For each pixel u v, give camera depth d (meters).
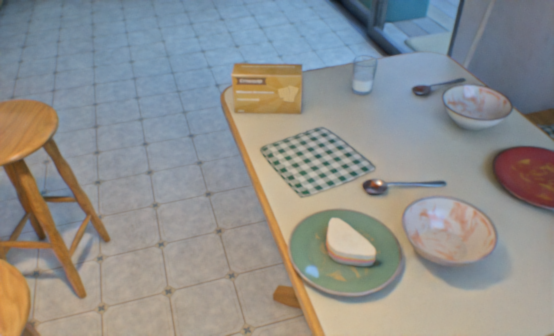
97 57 3.097
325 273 0.814
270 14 3.563
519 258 0.840
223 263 1.787
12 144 1.334
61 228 1.948
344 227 0.851
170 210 2.009
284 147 1.095
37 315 1.638
